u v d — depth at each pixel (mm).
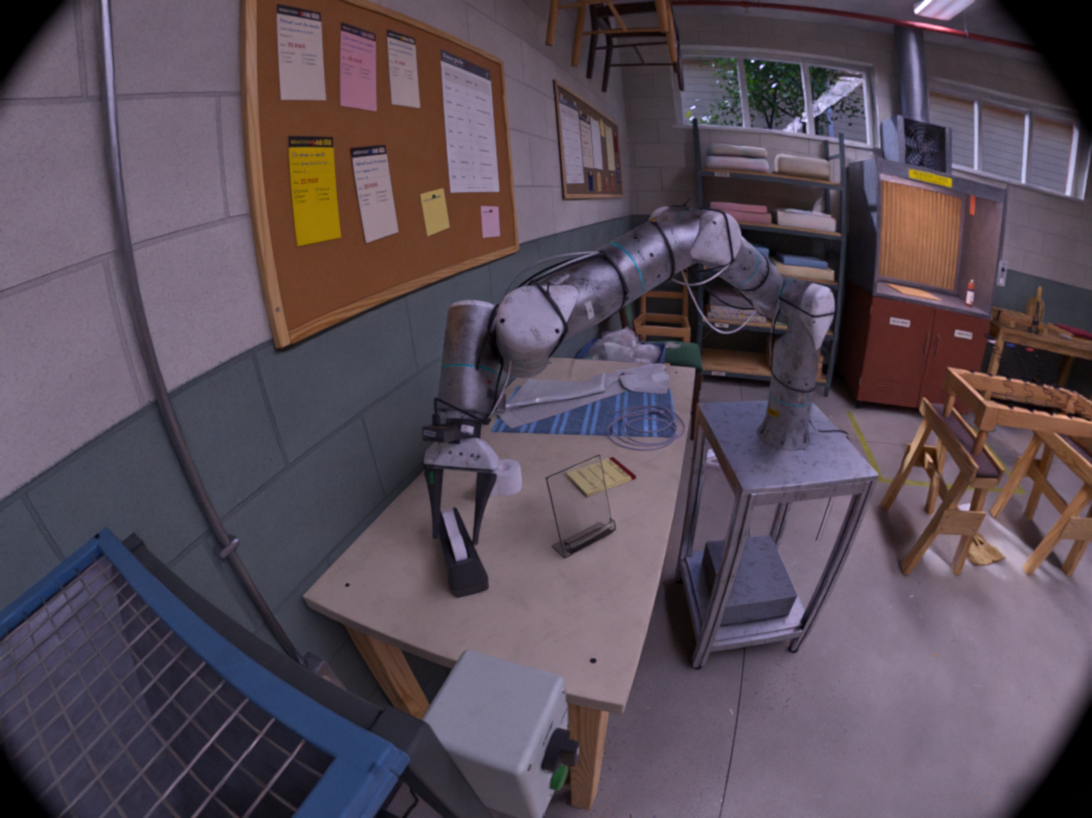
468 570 680
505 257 1370
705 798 867
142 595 246
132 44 266
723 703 1149
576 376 1481
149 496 435
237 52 409
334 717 184
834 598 1418
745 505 976
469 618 656
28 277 248
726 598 1114
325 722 181
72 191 272
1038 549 1090
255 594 588
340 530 814
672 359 2470
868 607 1327
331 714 186
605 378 1386
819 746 909
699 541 1852
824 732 946
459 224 1075
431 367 1068
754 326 2963
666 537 783
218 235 494
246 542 600
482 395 757
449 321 779
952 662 965
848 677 1093
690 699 1189
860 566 1524
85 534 338
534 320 648
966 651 974
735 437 1147
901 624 1201
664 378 1405
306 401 713
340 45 572
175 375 468
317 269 679
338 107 625
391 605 682
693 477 1422
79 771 194
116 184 311
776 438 1079
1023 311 2200
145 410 427
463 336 757
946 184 1766
